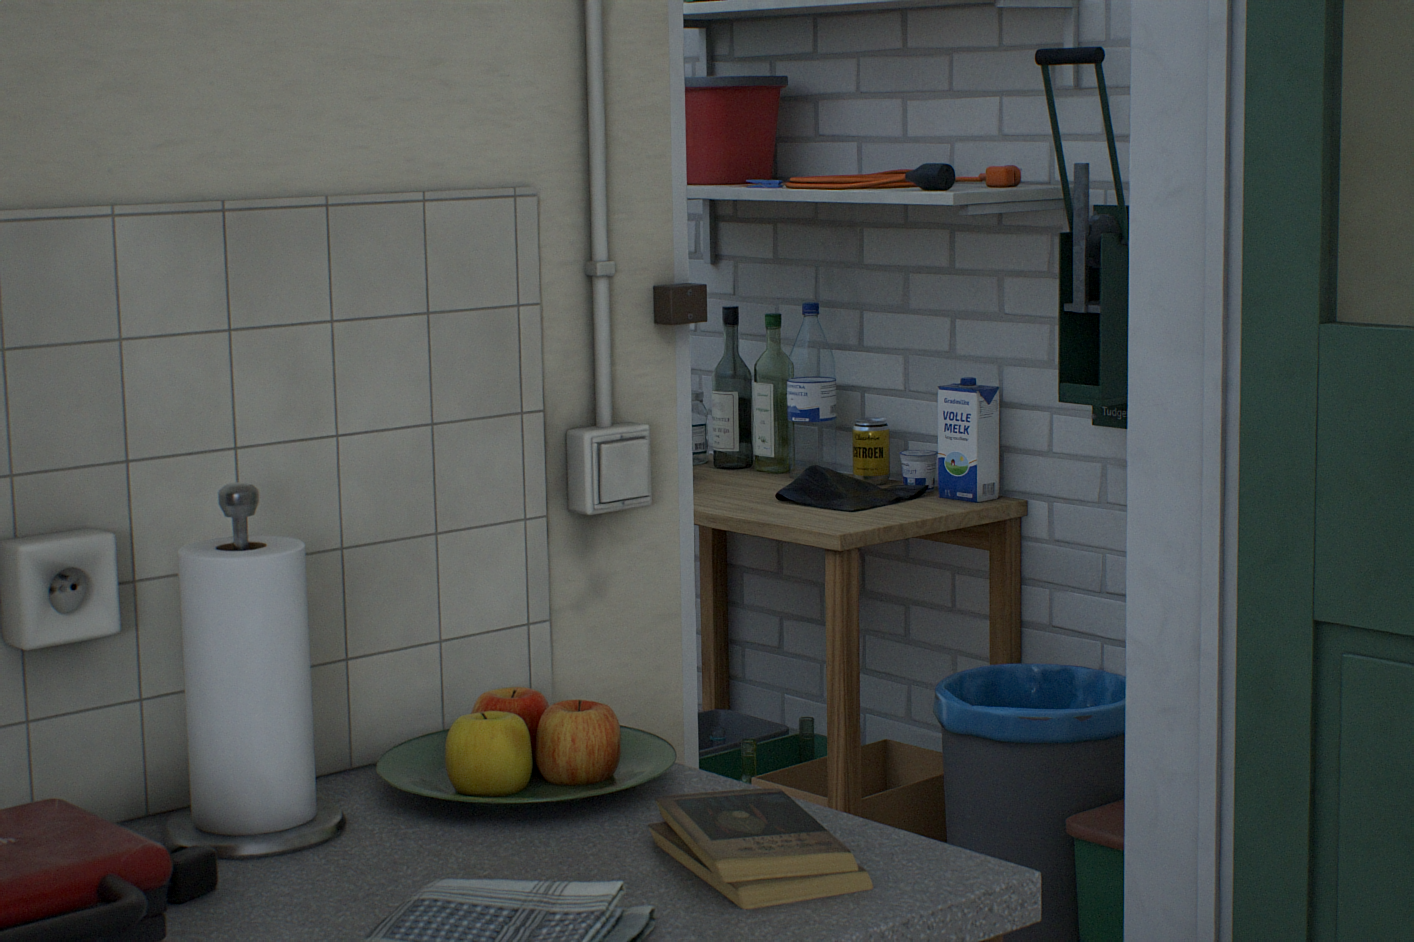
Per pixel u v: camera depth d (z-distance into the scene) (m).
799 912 1.720
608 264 2.229
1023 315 3.985
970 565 4.142
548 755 2.021
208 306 1.972
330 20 2.030
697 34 4.524
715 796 1.900
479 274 2.150
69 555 1.867
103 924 1.453
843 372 4.325
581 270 2.237
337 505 2.075
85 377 1.906
